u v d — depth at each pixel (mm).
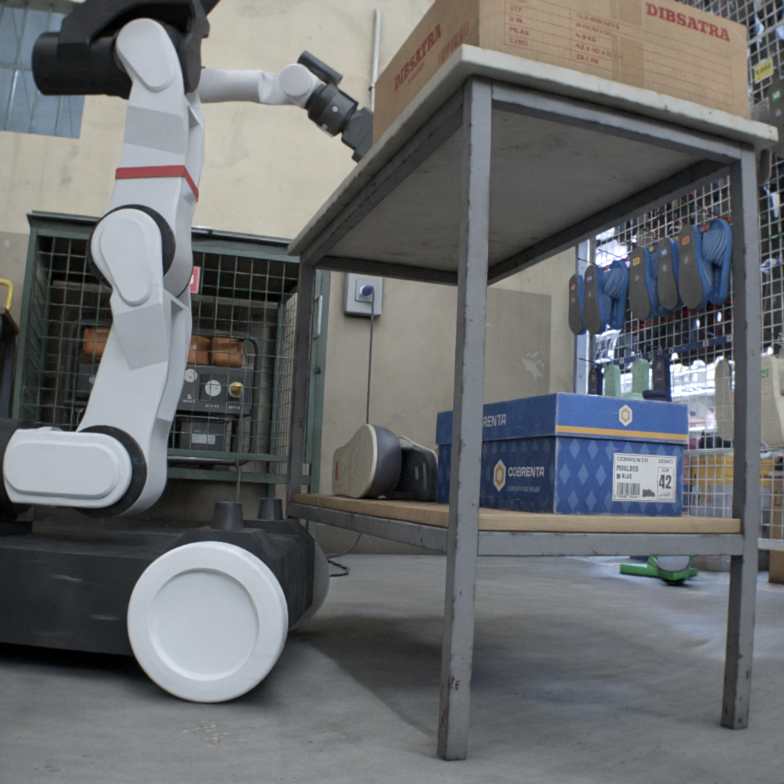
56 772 746
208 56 3419
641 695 1174
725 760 866
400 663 1360
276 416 3347
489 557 3574
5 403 3024
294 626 1567
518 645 1557
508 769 843
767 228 2933
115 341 1326
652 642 1612
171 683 1042
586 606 2123
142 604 1051
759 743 925
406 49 1181
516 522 917
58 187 3193
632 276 3232
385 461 1351
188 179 1379
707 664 1396
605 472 1007
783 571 2714
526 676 1292
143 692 1073
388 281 3601
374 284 3512
